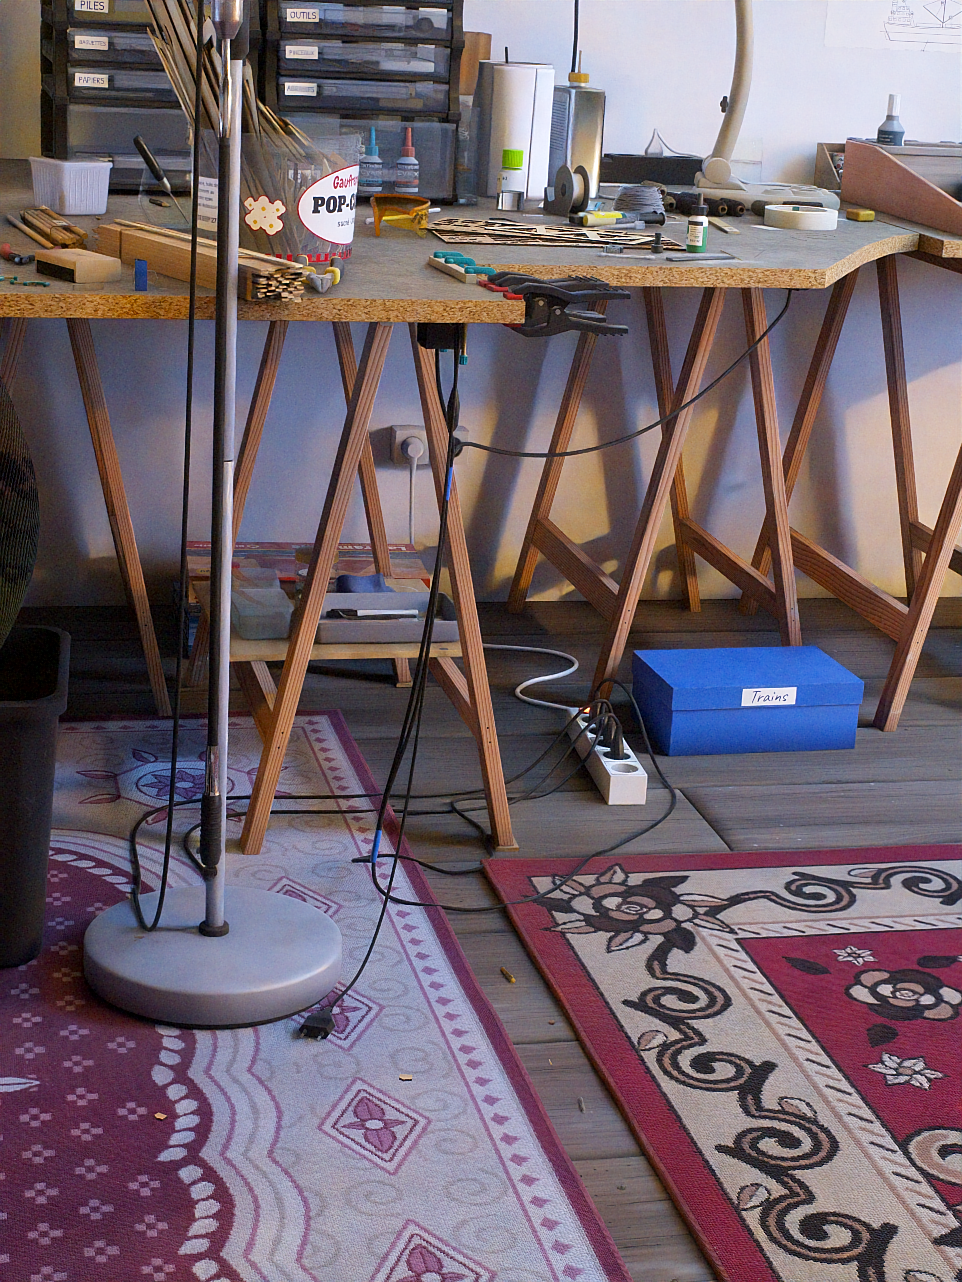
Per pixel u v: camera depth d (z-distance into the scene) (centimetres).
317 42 379.3
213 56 253.5
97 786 311.6
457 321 243.8
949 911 285.8
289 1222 207.1
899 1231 211.4
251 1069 235.3
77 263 239.3
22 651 270.3
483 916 278.1
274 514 401.9
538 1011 253.4
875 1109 234.2
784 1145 225.9
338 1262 201.2
